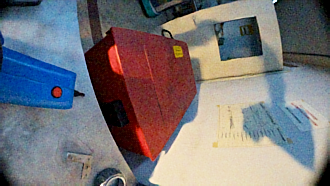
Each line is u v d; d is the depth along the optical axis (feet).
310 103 1.084
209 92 3.471
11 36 0.270
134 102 0.997
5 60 0.174
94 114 0.751
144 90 1.142
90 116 0.719
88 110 0.713
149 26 6.961
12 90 0.205
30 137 0.346
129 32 1.021
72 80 0.484
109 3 4.132
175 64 1.958
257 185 0.603
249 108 1.869
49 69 0.363
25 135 0.323
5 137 0.221
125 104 1.041
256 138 1.139
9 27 0.249
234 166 0.919
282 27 4.497
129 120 1.090
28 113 0.362
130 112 1.041
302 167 0.459
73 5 0.606
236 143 1.217
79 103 0.660
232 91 2.990
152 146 1.132
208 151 1.275
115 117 0.998
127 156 1.525
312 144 0.557
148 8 6.119
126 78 0.945
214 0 10.506
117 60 0.905
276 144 0.888
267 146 0.940
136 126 1.065
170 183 0.961
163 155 1.424
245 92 2.636
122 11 4.863
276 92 2.001
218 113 2.105
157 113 1.298
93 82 1.237
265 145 0.966
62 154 0.484
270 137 1.031
